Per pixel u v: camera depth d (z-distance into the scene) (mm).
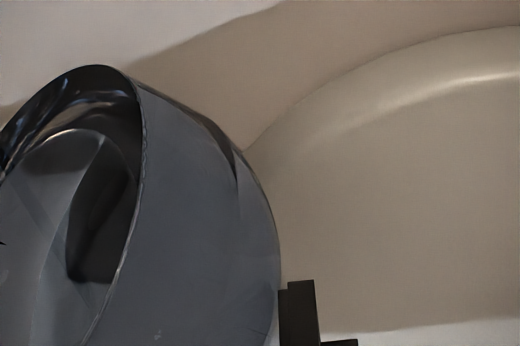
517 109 284
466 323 309
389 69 289
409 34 295
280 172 292
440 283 304
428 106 283
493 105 284
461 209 295
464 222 297
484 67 282
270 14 290
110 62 294
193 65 296
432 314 308
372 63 293
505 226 298
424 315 308
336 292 305
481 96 283
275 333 311
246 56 295
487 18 294
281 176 291
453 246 300
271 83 299
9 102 298
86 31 290
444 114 284
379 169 290
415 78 285
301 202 294
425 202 294
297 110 297
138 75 296
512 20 294
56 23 289
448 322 309
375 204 294
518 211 296
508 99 283
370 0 290
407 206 294
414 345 313
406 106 283
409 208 295
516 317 309
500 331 311
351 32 294
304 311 251
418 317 309
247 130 305
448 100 283
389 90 285
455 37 290
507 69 282
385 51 296
